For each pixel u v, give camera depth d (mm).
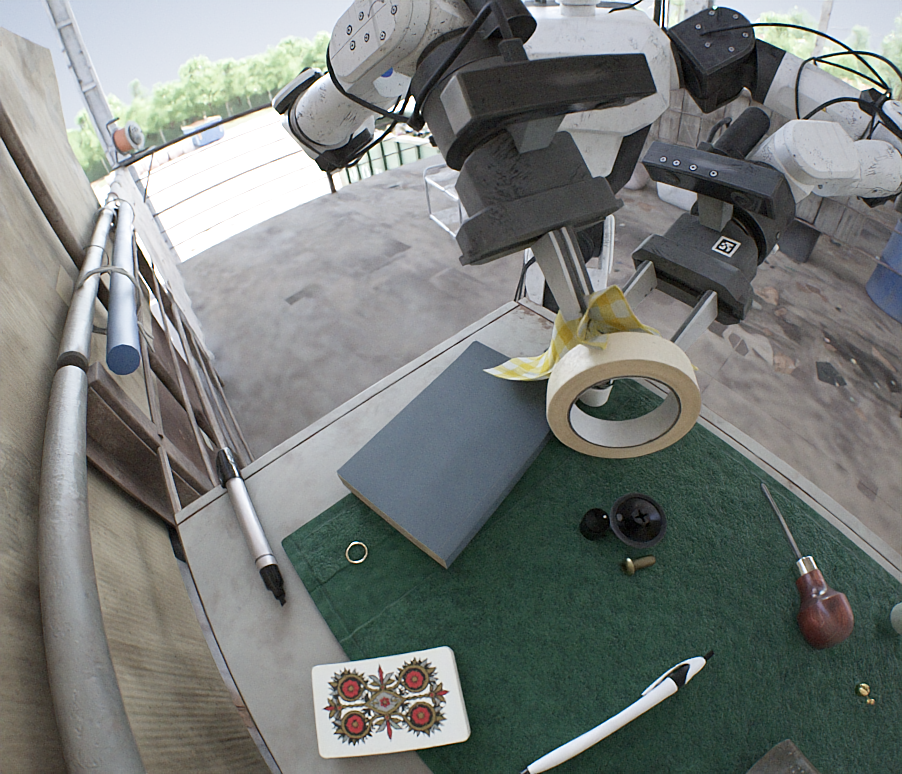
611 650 204
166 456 468
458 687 192
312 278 2407
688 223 304
